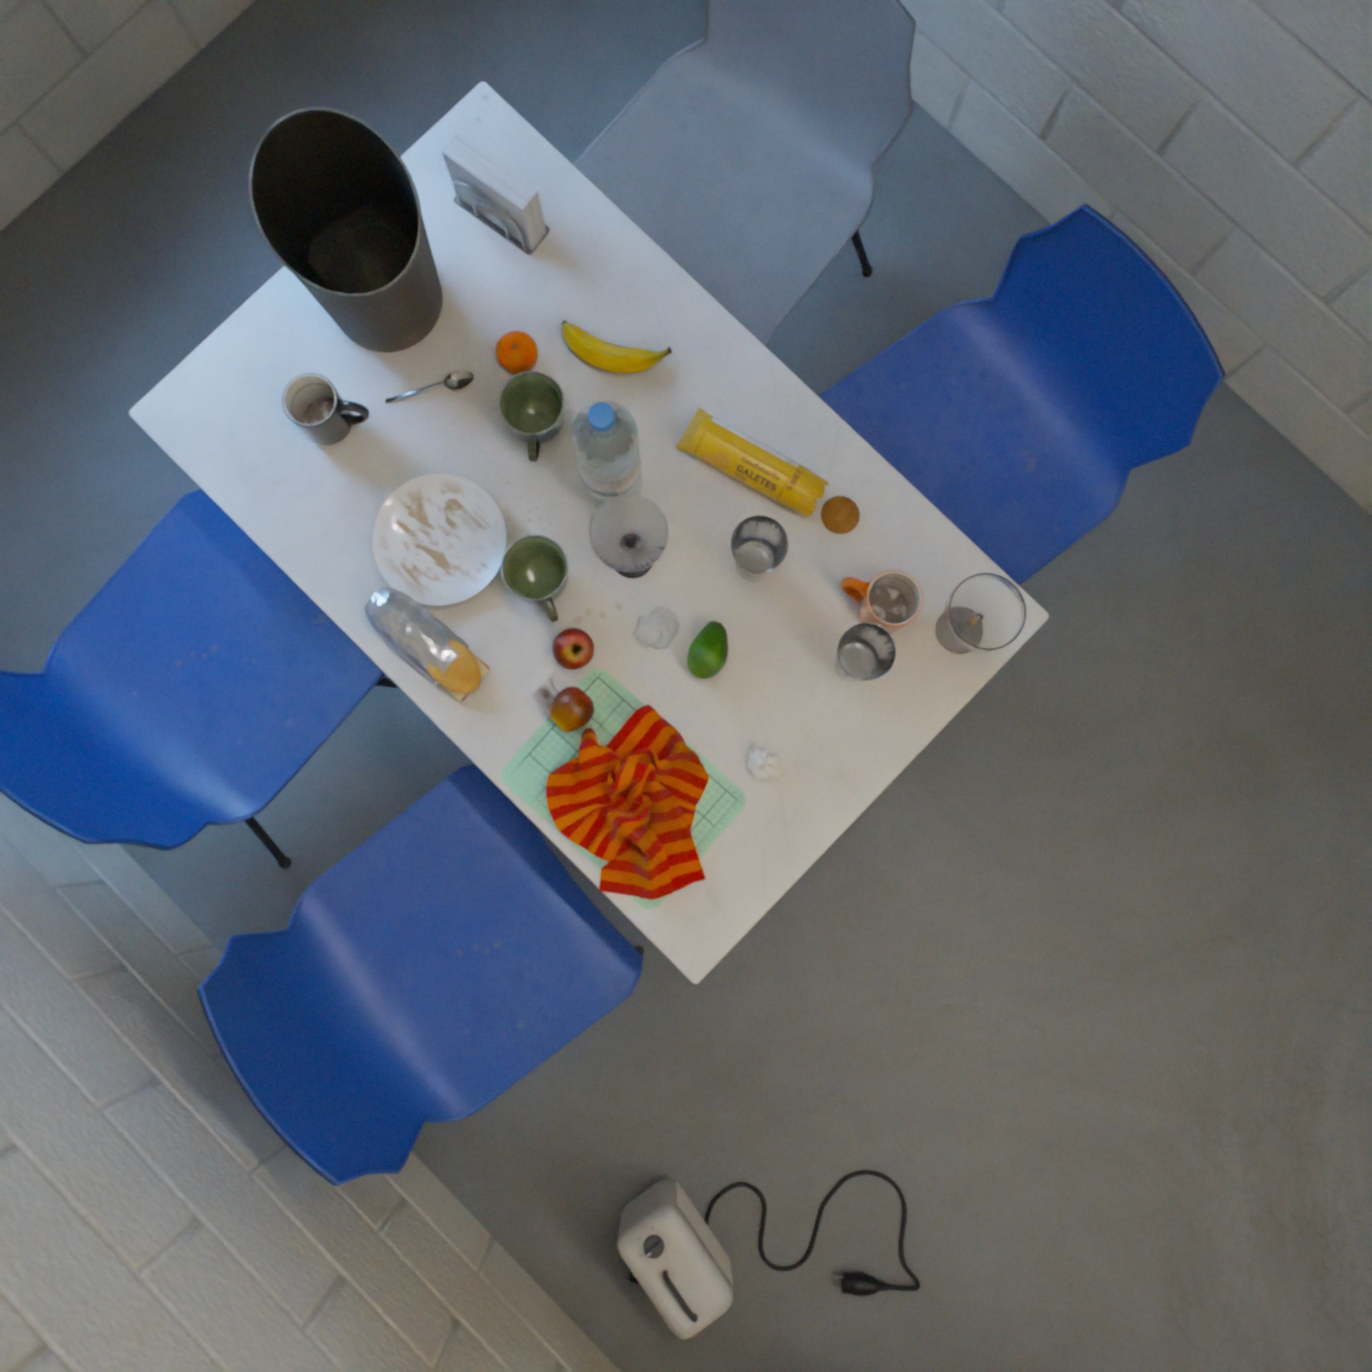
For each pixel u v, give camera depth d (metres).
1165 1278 2.396
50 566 2.556
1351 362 2.265
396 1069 1.975
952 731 2.519
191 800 2.017
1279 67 1.894
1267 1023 2.453
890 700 1.792
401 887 2.030
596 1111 2.431
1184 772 2.510
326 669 2.064
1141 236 2.443
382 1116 1.881
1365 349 2.213
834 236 2.148
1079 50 2.186
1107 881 2.484
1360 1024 2.453
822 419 1.841
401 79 2.682
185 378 1.847
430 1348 1.849
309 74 2.683
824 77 2.082
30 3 2.282
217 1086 1.980
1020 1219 2.408
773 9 2.029
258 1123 1.990
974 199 2.652
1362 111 1.841
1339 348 2.261
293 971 1.938
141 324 2.617
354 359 1.851
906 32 1.861
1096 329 1.976
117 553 2.559
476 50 2.690
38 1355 1.221
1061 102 2.328
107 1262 1.414
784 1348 2.380
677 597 1.809
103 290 2.625
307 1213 1.880
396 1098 1.935
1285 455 2.588
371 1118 1.857
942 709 1.791
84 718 2.024
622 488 1.702
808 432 1.839
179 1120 1.798
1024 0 2.195
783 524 1.822
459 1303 2.049
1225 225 2.242
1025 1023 2.452
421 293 1.685
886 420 2.121
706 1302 2.177
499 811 2.042
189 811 1.993
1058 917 2.476
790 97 2.153
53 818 1.715
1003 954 2.467
